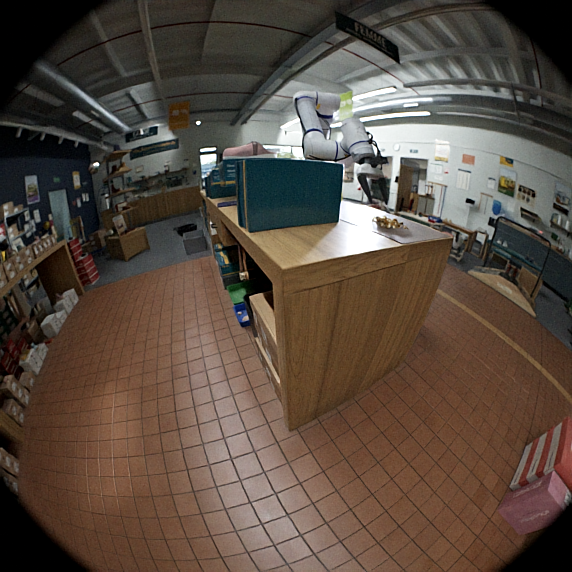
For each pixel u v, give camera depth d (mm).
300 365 500
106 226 4312
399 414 790
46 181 1734
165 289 1776
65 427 430
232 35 1418
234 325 1376
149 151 5266
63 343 957
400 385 937
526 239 2291
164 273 2085
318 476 577
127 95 2227
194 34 1093
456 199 4175
